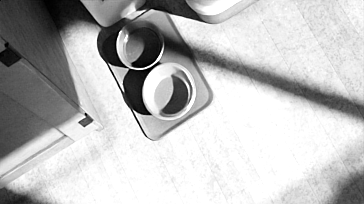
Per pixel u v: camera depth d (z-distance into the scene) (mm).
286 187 1443
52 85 1117
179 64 1538
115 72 1550
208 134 1492
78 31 1591
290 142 1465
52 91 1112
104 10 1481
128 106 1530
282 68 1508
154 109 1500
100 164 1506
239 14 1551
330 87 1484
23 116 1159
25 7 1256
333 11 1525
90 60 1569
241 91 1506
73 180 1504
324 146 1454
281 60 1513
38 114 1167
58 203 1496
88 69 1564
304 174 1445
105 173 1499
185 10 1570
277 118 1482
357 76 1482
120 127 1521
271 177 1452
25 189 1513
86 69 1565
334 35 1512
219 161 1474
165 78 1530
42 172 1518
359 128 1454
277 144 1468
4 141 1212
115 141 1514
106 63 1562
